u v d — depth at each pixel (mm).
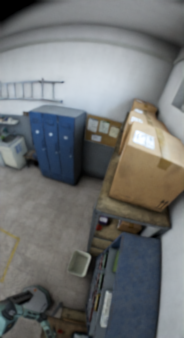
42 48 1005
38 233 2028
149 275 521
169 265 515
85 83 1575
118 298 420
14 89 1497
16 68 1197
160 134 563
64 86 1613
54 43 972
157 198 567
